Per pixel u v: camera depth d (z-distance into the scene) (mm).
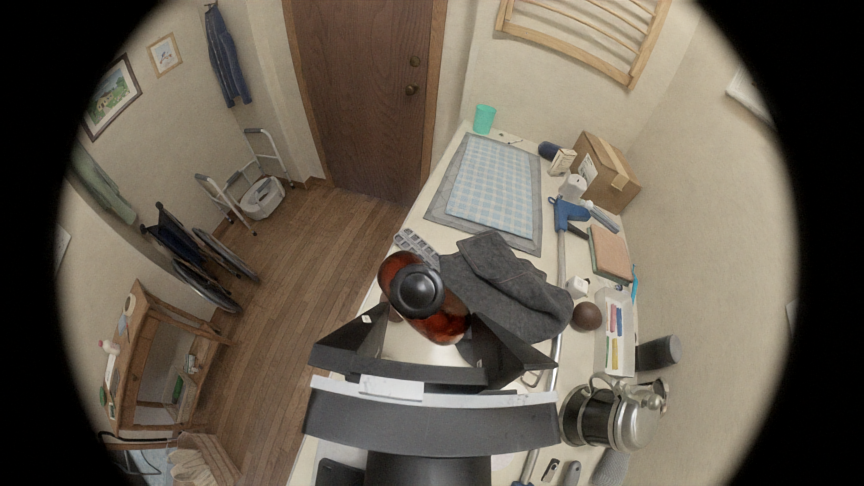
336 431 56
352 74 856
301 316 1216
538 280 386
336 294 1308
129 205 451
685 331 234
